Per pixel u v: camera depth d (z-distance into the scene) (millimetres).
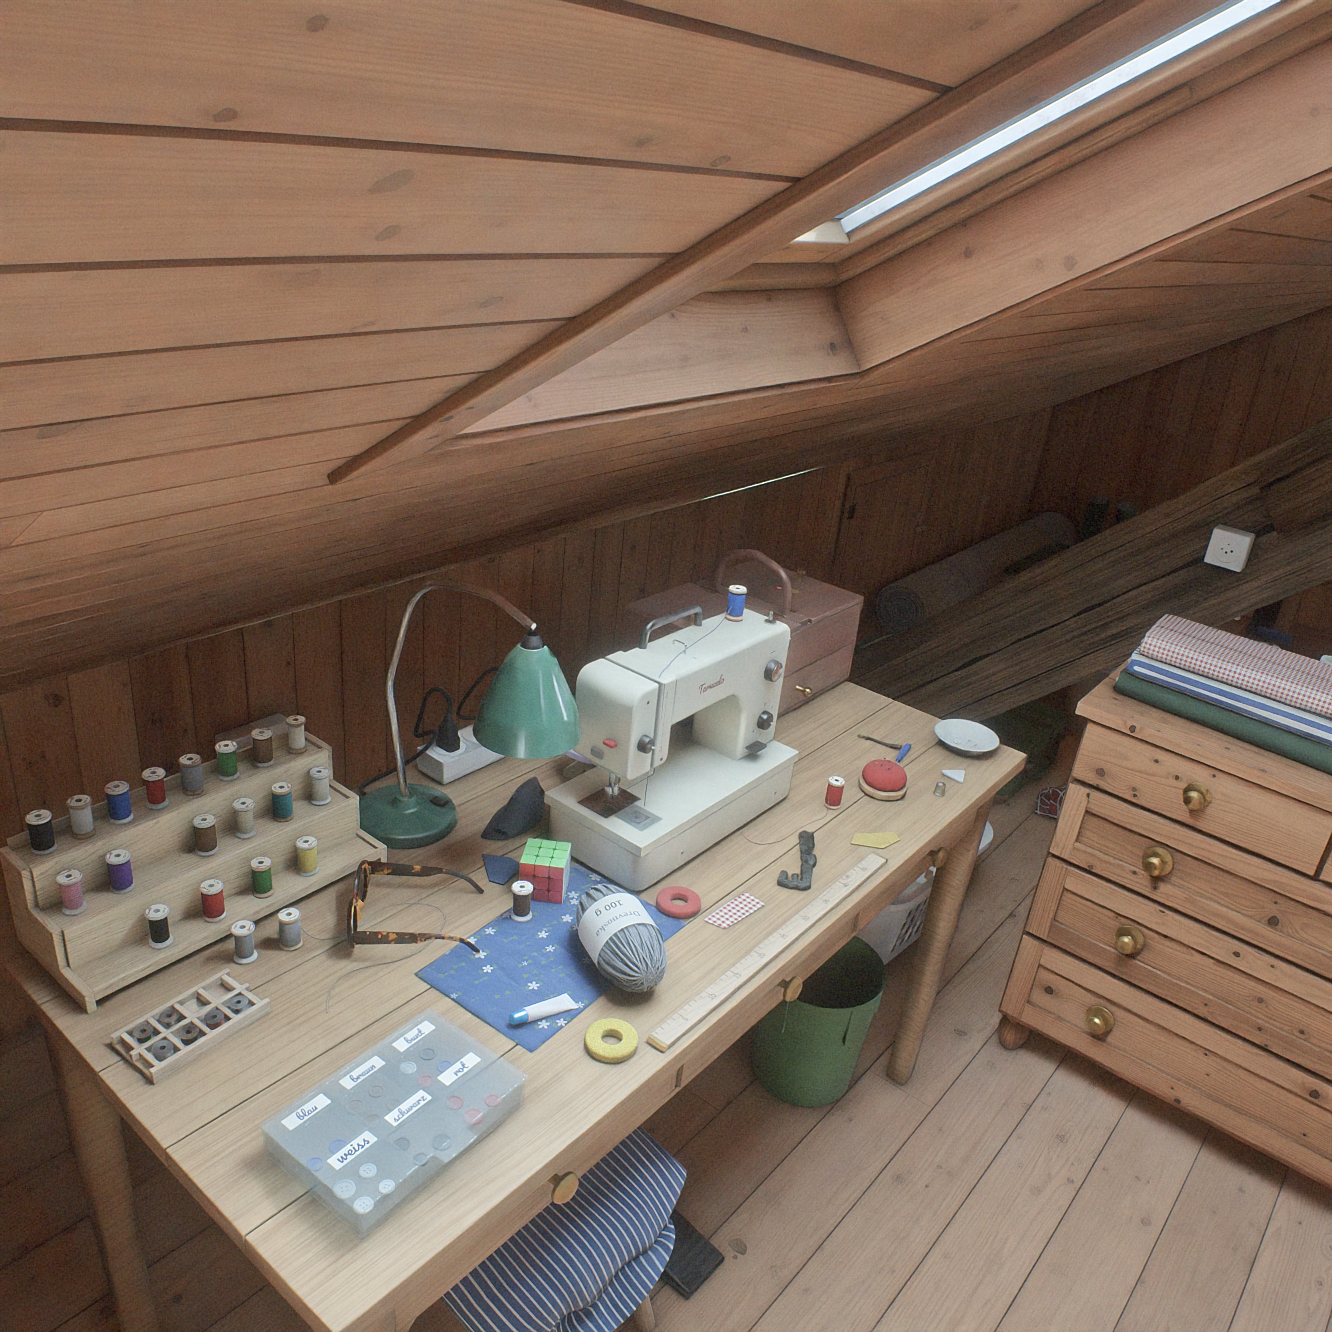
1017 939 2618
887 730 1899
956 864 1929
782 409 1654
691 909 1381
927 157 597
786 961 1327
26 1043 2010
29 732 1854
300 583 1742
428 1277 933
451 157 426
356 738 2463
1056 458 5279
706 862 1495
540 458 1308
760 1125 2034
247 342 557
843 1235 1834
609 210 548
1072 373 3191
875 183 614
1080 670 2489
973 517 4900
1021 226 1321
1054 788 3162
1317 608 4382
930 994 2060
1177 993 1961
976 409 3369
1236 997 1900
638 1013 1221
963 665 2693
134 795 1271
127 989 1166
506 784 1620
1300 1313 1759
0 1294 1569
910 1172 1967
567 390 1096
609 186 515
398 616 2436
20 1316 1544
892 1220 1870
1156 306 2004
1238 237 1422
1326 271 2504
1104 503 5093
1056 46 499
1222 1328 1726
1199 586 2267
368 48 329
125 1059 1080
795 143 541
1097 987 2062
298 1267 902
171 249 418
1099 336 2237
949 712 2732
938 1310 1721
